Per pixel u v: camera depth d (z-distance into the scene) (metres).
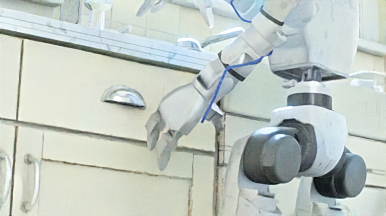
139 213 2.015
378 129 2.404
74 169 1.945
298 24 1.803
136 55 2.032
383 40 3.377
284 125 1.913
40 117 1.910
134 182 2.020
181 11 2.889
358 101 2.379
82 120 1.963
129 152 2.014
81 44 1.961
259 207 1.815
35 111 1.906
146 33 2.808
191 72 2.154
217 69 1.818
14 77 1.891
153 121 1.892
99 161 1.971
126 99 1.997
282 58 1.935
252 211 1.806
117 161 1.995
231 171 1.846
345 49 1.971
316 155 1.885
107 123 1.995
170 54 2.081
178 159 2.081
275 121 1.925
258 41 1.792
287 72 2.001
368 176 2.378
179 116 1.832
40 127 1.928
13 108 1.880
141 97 2.030
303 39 1.897
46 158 1.904
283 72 2.009
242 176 1.847
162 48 2.072
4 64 1.882
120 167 1.997
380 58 3.343
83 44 1.963
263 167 1.812
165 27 2.848
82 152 1.952
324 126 1.891
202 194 2.102
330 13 1.937
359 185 2.009
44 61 1.934
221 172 2.133
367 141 2.393
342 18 1.969
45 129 1.934
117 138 2.025
